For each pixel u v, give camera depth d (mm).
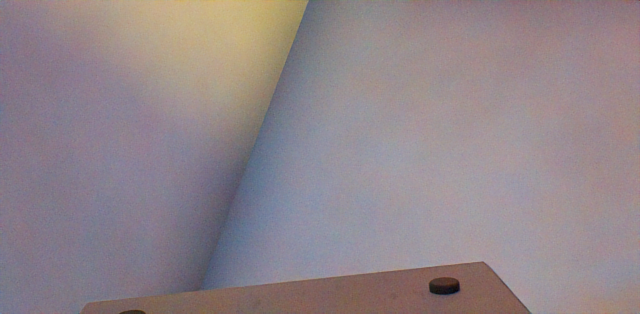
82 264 429
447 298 171
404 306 169
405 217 465
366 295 177
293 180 511
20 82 390
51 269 413
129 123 448
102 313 182
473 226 444
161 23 462
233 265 502
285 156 522
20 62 390
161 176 471
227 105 514
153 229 469
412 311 166
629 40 453
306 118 529
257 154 533
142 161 458
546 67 469
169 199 478
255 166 529
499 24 496
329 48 547
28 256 401
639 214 408
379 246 464
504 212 440
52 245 413
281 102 544
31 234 402
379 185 482
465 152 467
